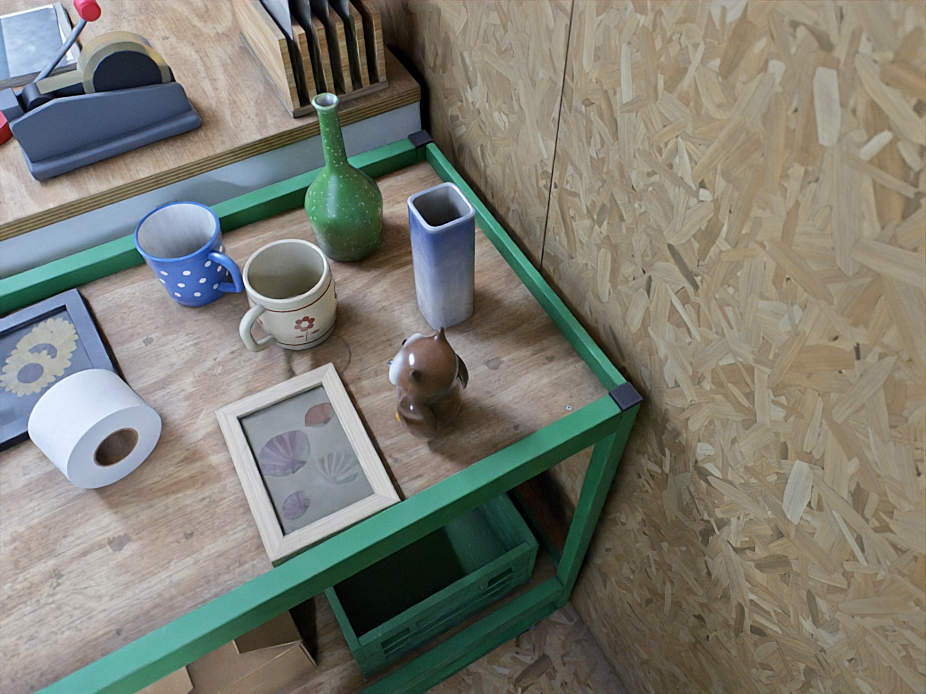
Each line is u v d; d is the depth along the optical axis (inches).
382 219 34.42
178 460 28.82
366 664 42.44
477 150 38.09
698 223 24.67
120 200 34.83
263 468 28.41
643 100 24.61
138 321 32.66
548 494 50.89
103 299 33.32
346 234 33.04
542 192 33.63
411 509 26.84
